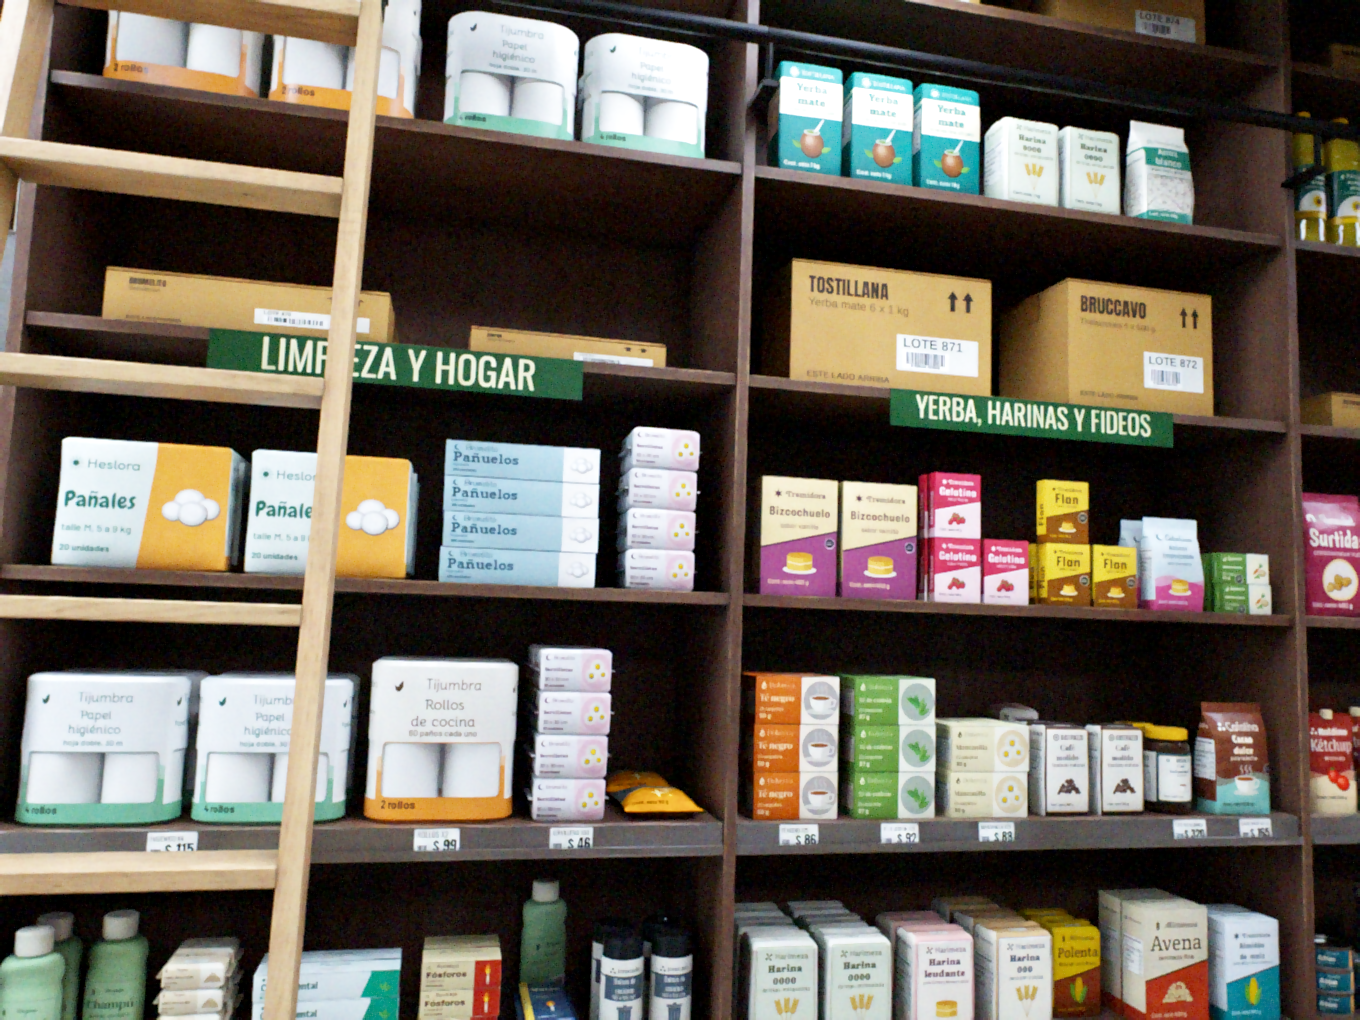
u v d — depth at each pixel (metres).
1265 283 1.897
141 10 1.334
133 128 1.547
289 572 1.442
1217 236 1.830
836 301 1.737
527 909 1.667
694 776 1.718
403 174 1.679
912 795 1.621
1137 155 1.852
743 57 1.666
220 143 1.588
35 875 0.982
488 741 1.484
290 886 1.035
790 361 1.709
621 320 1.929
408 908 1.750
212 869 1.017
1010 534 2.071
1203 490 2.024
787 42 1.578
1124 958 1.733
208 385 1.153
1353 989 1.781
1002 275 2.062
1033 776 1.706
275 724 1.420
